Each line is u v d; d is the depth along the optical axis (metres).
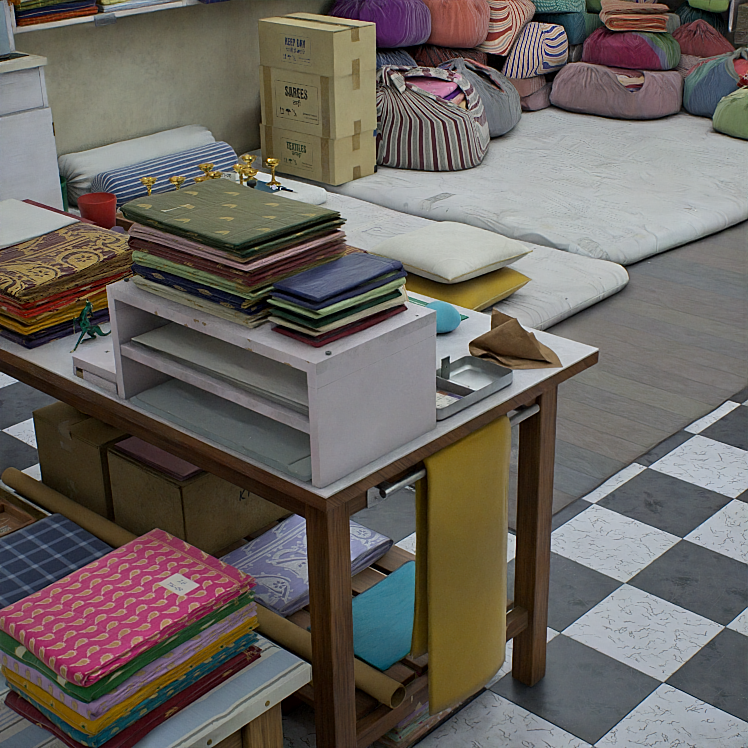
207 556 1.912
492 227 5.072
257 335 1.886
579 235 4.857
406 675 2.312
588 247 4.772
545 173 5.635
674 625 2.762
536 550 2.449
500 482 2.218
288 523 2.733
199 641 1.817
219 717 1.823
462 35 6.293
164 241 1.982
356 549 2.630
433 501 2.085
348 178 5.569
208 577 1.861
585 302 4.337
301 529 2.707
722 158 5.789
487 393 2.135
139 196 5.186
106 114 5.488
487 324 2.430
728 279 4.637
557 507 3.208
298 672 1.917
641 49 6.497
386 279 1.912
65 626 1.756
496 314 2.294
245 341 1.882
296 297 1.868
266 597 2.497
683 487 3.297
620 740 2.436
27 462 3.492
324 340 1.850
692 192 5.334
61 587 1.846
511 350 2.262
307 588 2.522
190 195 2.075
